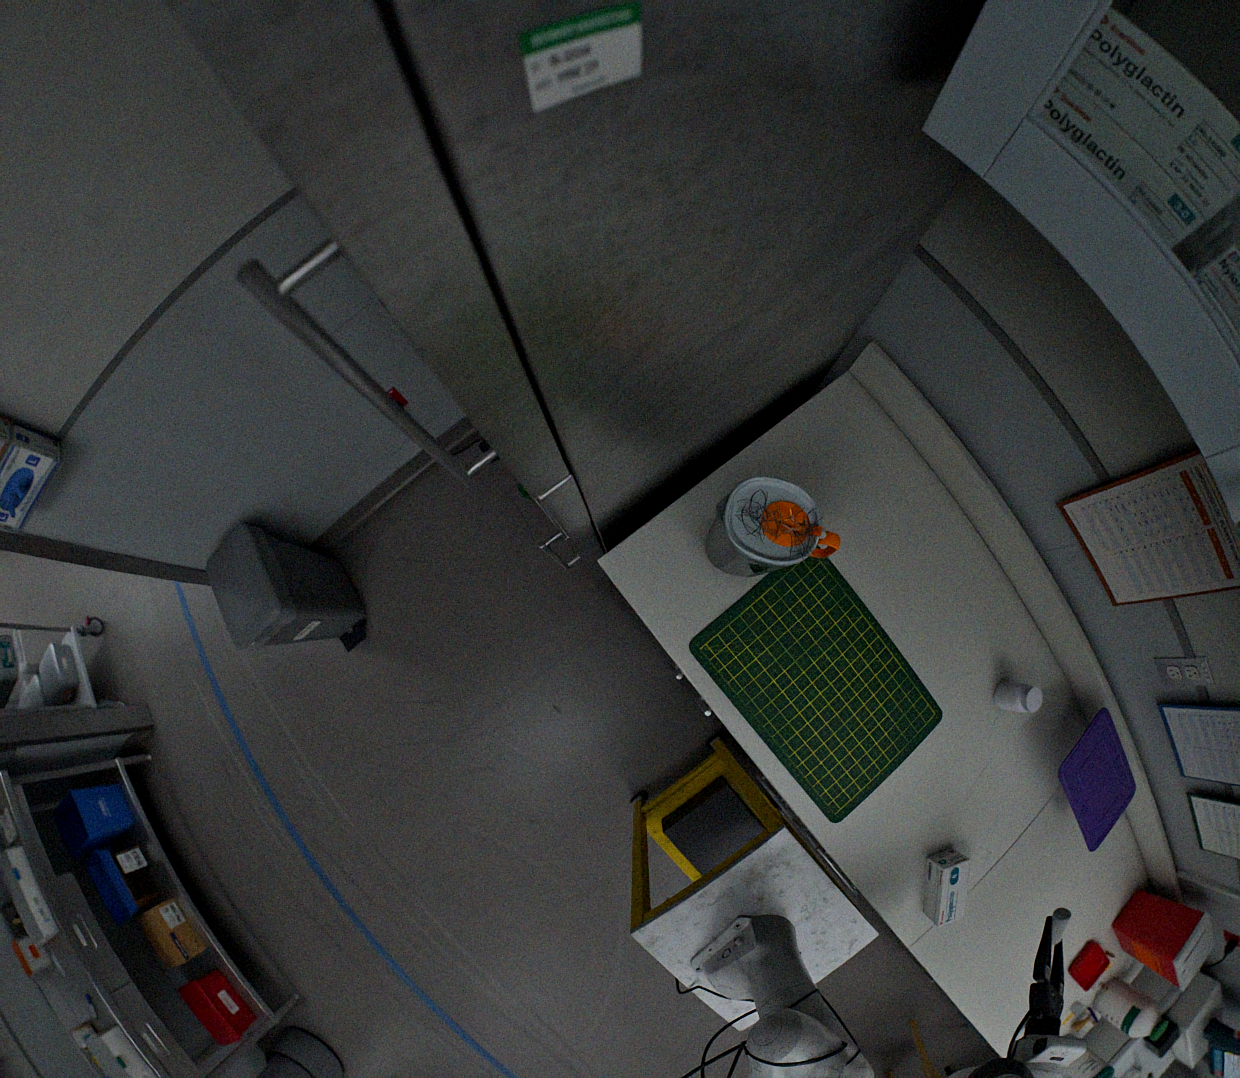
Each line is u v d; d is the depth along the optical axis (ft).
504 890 4.849
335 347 0.642
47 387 1.519
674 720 5.247
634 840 3.794
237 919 4.599
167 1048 1.915
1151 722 1.770
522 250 0.599
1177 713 1.490
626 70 0.402
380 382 4.136
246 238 2.052
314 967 4.493
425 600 5.572
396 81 0.284
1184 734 1.458
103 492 2.407
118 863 3.805
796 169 0.775
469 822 5.034
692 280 0.961
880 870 2.202
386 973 4.533
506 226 0.541
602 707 5.295
